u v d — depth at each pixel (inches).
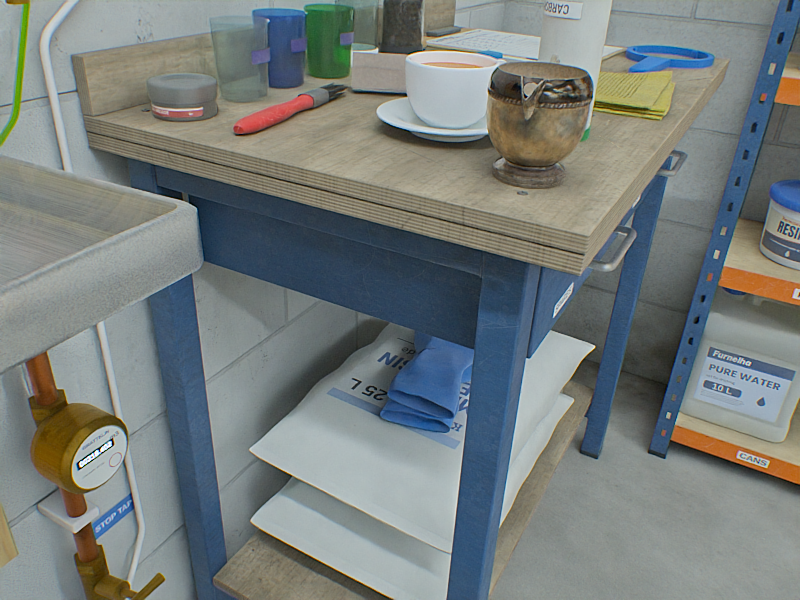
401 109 28.57
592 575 50.91
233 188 27.46
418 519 36.21
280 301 44.94
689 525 55.50
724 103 58.63
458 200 21.38
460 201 21.31
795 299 51.15
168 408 36.48
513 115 21.26
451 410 37.72
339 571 42.88
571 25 25.23
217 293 39.09
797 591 50.38
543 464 51.98
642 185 26.33
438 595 38.01
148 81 27.62
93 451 27.68
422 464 37.56
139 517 37.56
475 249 23.06
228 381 42.32
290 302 46.02
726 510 57.08
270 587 41.68
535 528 54.61
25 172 19.84
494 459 26.48
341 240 28.07
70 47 27.07
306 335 49.04
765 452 57.68
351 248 27.99
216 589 42.55
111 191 18.32
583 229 19.76
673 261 66.43
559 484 58.96
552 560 51.96
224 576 42.23
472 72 25.34
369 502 37.39
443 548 34.99
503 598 48.90
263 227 29.96
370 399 41.18
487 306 23.69
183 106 27.44
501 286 23.07
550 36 25.87
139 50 29.01
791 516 56.75
